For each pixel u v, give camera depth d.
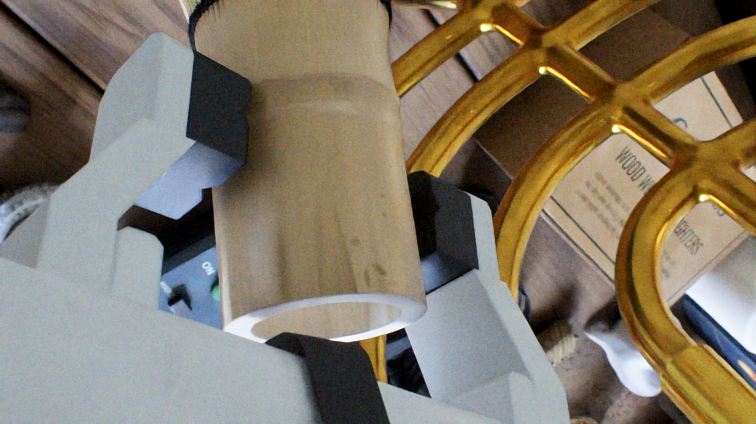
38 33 0.407
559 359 0.667
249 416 0.093
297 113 0.132
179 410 0.087
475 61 0.513
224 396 0.092
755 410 0.195
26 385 0.078
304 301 0.124
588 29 0.300
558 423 0.141
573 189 0.507
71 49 0.415
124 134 0.110
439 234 0.145
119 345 0.086
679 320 0.744
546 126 0.511
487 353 0.147
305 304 0.125
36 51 0.409
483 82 0.300
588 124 0.269
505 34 0.317
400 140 0.144
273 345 0.109
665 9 0.551
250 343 0.099
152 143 0.112
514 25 0.312
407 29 0.483
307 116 0.132
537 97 0.525
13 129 0.419
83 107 0.433
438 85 0.512
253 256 0.127
